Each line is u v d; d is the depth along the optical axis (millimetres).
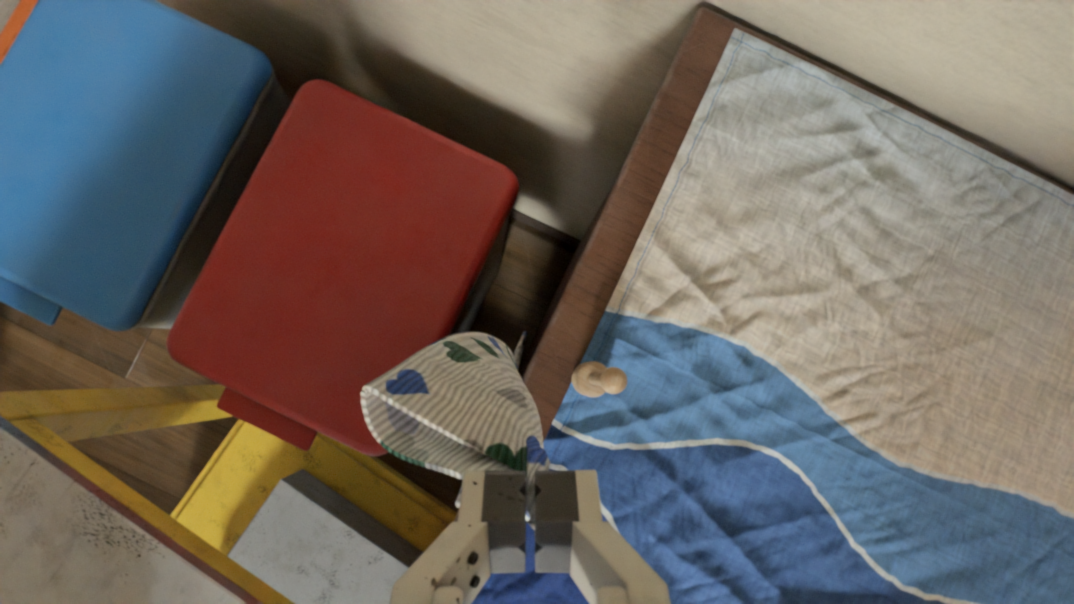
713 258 418
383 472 1026
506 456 177
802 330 416
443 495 1228
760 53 431
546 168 917
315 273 707
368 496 1008
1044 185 432
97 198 703
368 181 718
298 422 708
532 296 1267
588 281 414
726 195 421
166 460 1211
